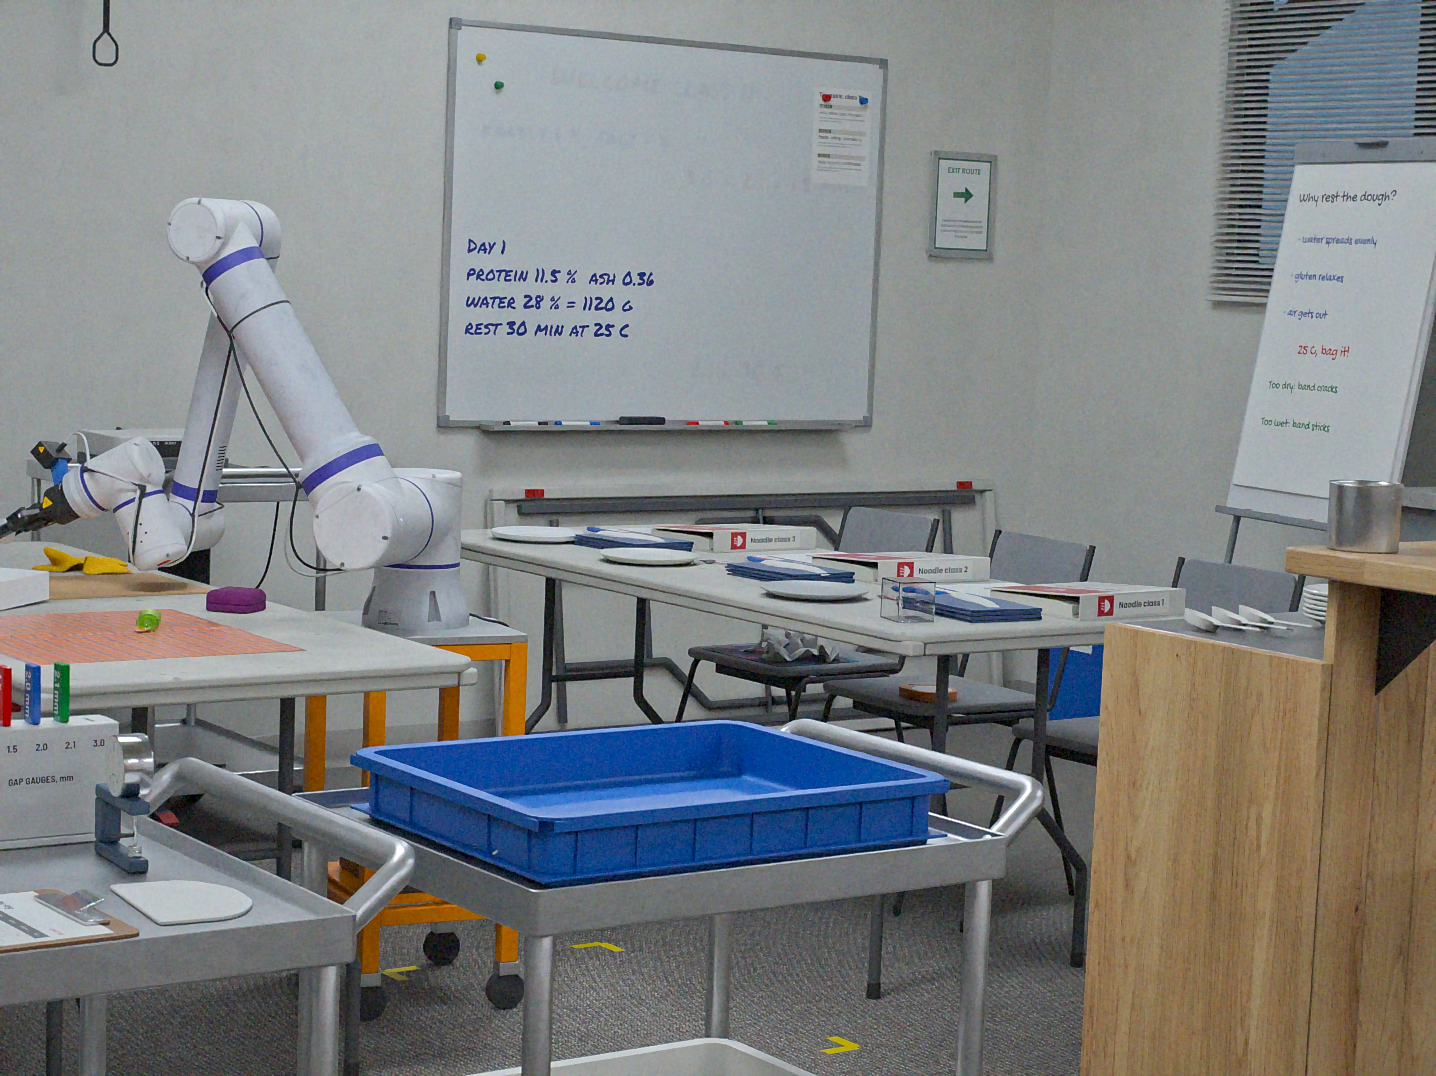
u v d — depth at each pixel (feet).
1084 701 27.028
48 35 22.284
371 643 15.210
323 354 24.022
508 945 16.837
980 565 19.457
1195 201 26.886
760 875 7.971
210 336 16.966
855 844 8.380
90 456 21.534
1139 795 13.044
